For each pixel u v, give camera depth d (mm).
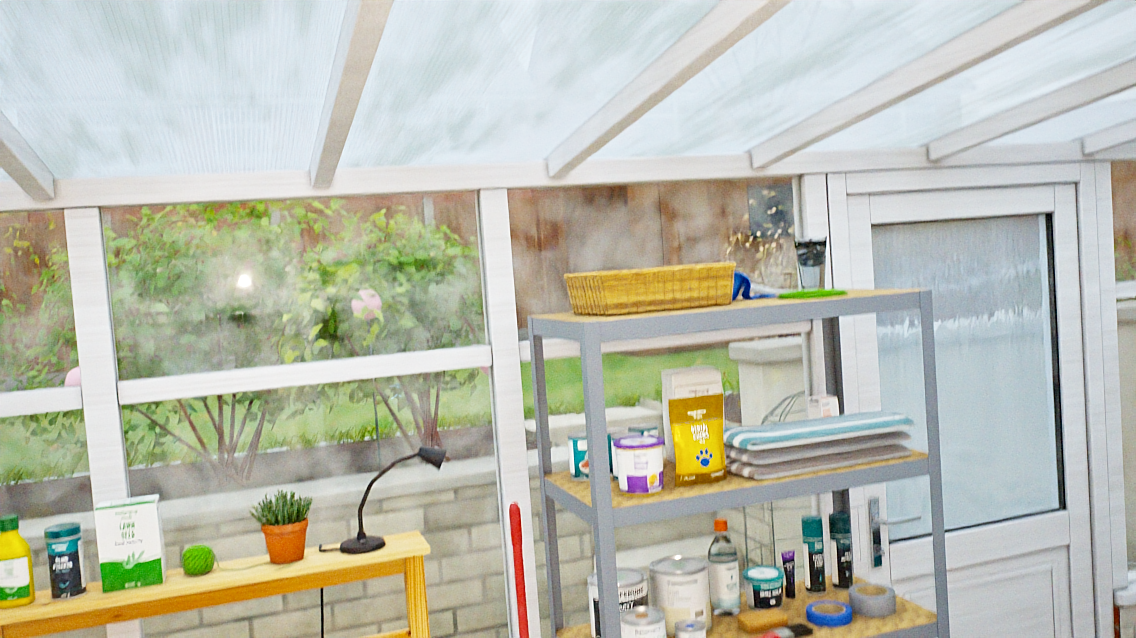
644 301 2174
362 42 1409
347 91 1620
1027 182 2981
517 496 2483
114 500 2094
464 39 1664
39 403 2131
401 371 2388
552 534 2467
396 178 2356
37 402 2130
